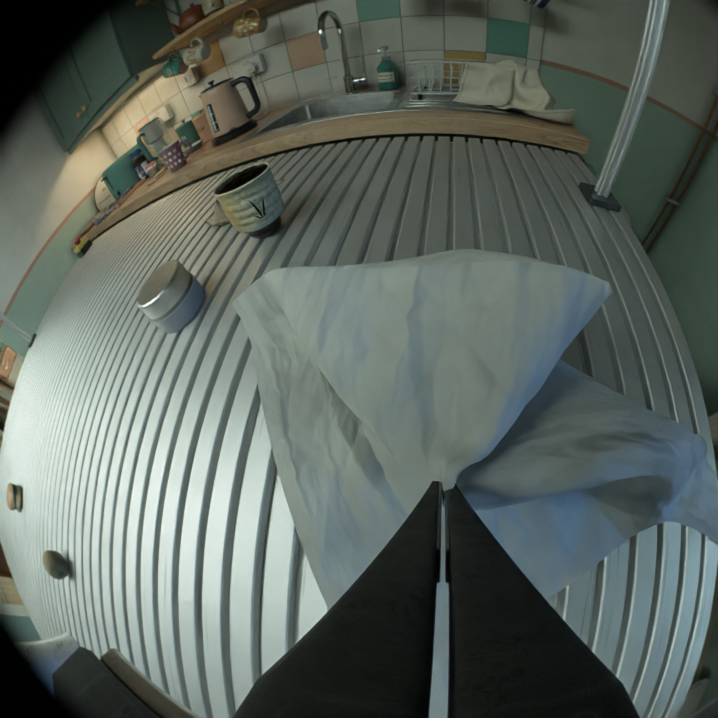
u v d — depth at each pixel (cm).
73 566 12.0
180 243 35.5
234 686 10.5
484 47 51.6
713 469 16.2
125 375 24.2
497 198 34.1
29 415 22.4
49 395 24.1
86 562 13.0
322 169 40.2
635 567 14.3
